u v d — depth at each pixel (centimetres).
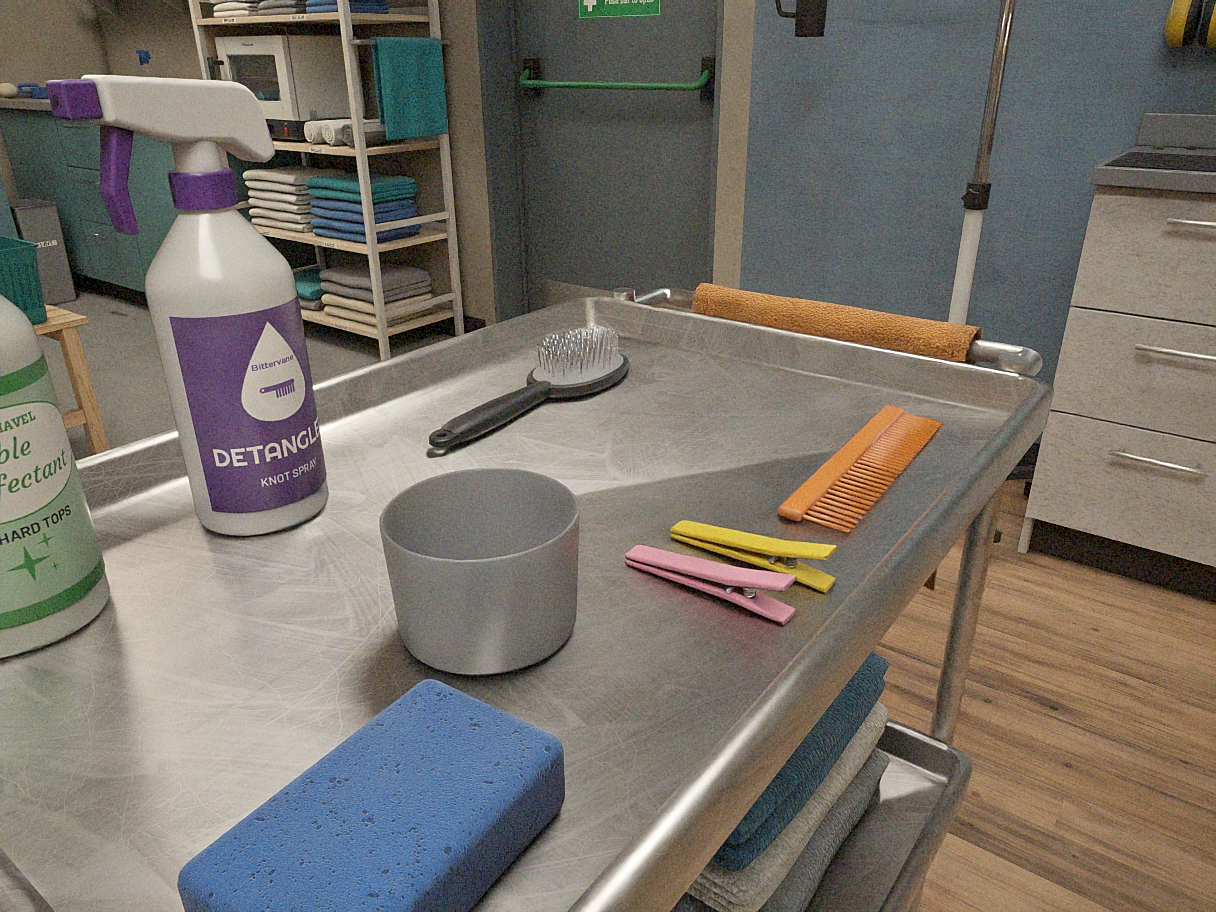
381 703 35.6
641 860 24.9
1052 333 229.7
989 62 217.4
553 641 37.8
